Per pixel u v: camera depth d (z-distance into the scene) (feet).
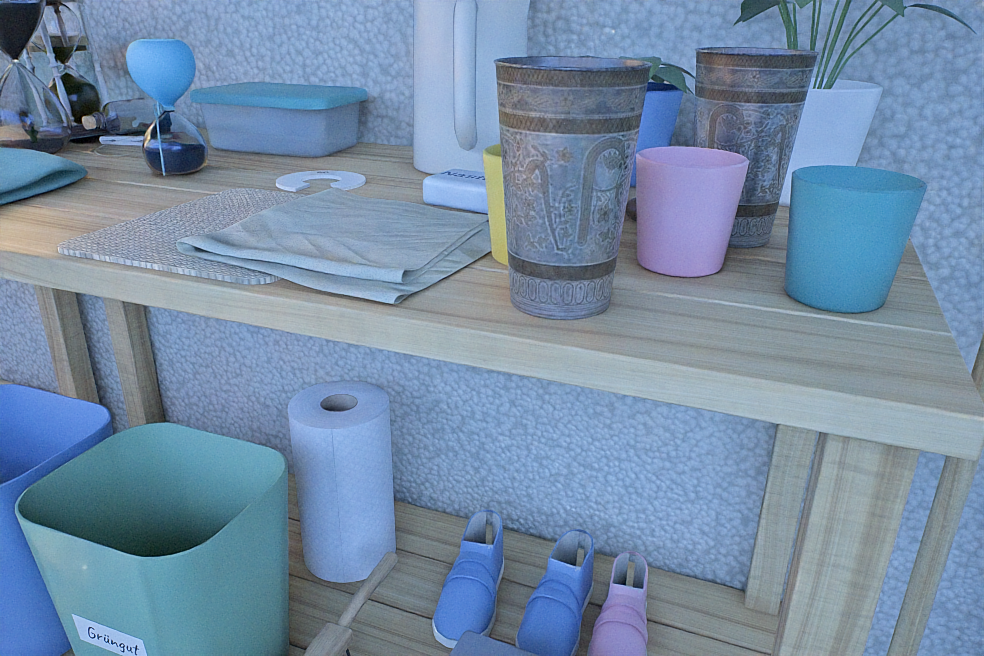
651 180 1.513
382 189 2.279
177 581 2.154
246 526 2.331
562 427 3.251
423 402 3.478
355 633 2.923
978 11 2.197
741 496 3.060
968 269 2.455
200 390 3.994
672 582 3.208
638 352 1.234
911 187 1.390
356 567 3.157
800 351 1.247
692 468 3.094
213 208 1.995
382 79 2.959
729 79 1.622
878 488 1.179
